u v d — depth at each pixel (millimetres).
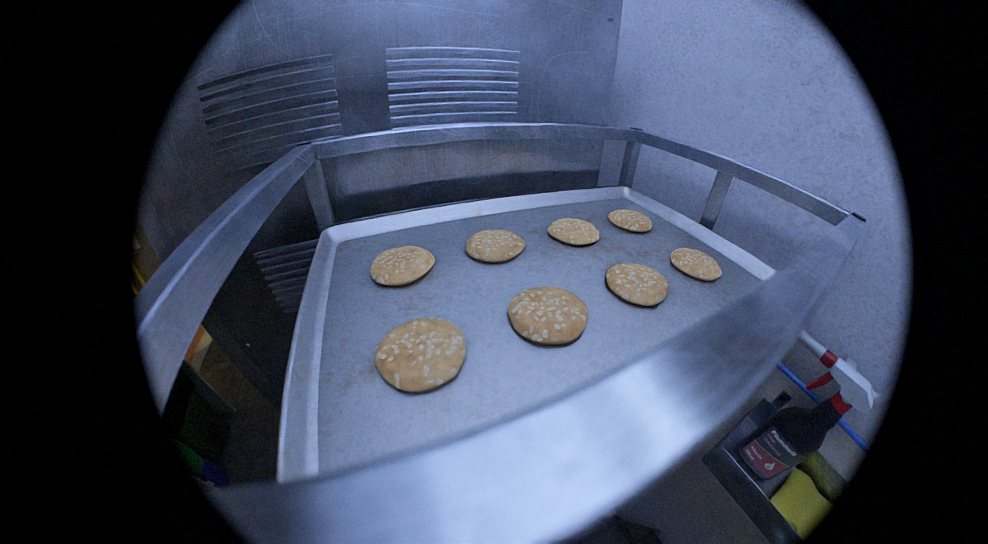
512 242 362
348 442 157
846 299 292
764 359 60
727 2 320
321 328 237
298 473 125
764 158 377
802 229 346
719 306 296
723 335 67
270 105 293
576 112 513
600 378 57
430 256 331
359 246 364
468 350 235
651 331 262
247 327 452
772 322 72
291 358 185
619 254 380
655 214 516
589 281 325
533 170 552
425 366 201
